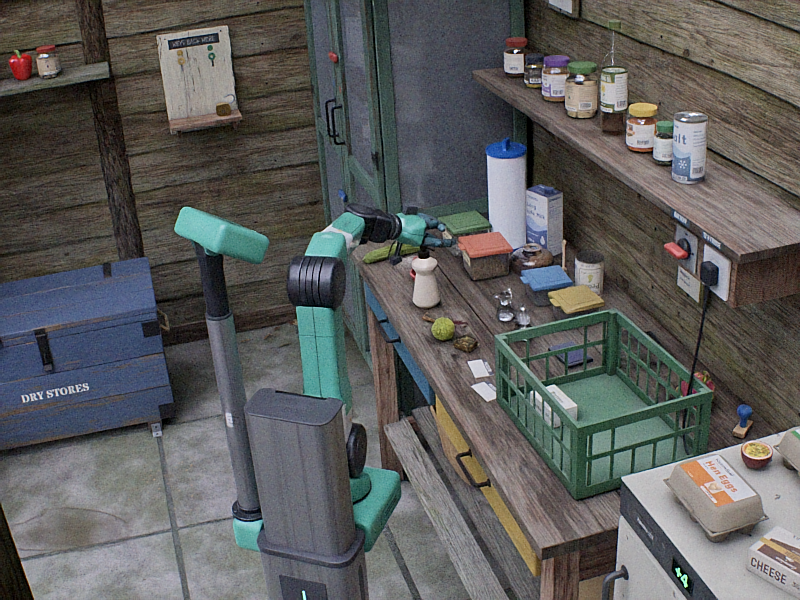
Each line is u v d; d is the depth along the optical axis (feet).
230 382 6.516
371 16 9.557
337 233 6.709
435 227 7.695
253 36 13.104
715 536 4.970
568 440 7.009
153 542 10.629
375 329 10.452
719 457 5.276
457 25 9.852
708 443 6.884
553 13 9.548
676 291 8.250
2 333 11.465
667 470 5.586
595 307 8.370
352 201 11.743
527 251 9.345
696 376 7.126
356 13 10.547
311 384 6.697
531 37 10.129
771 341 7.024
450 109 10.205
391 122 10.056
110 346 11.880
